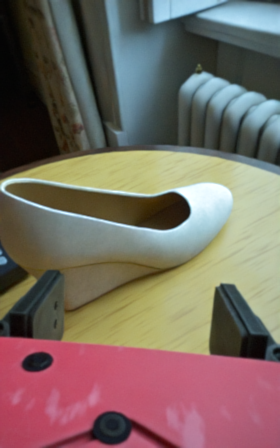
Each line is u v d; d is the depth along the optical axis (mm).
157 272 324
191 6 927
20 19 1847
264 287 299
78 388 51
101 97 1181
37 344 62
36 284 118
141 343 273
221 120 845
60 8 955
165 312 291
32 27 1107
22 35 1965
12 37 1831
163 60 1088
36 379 53
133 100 1119
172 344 270
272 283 301
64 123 1294
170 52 1083
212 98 824
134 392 51
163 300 300
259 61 1045
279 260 318
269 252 327
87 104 1139
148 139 1251
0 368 55
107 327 287
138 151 490
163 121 1236
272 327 271
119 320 291
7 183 229
